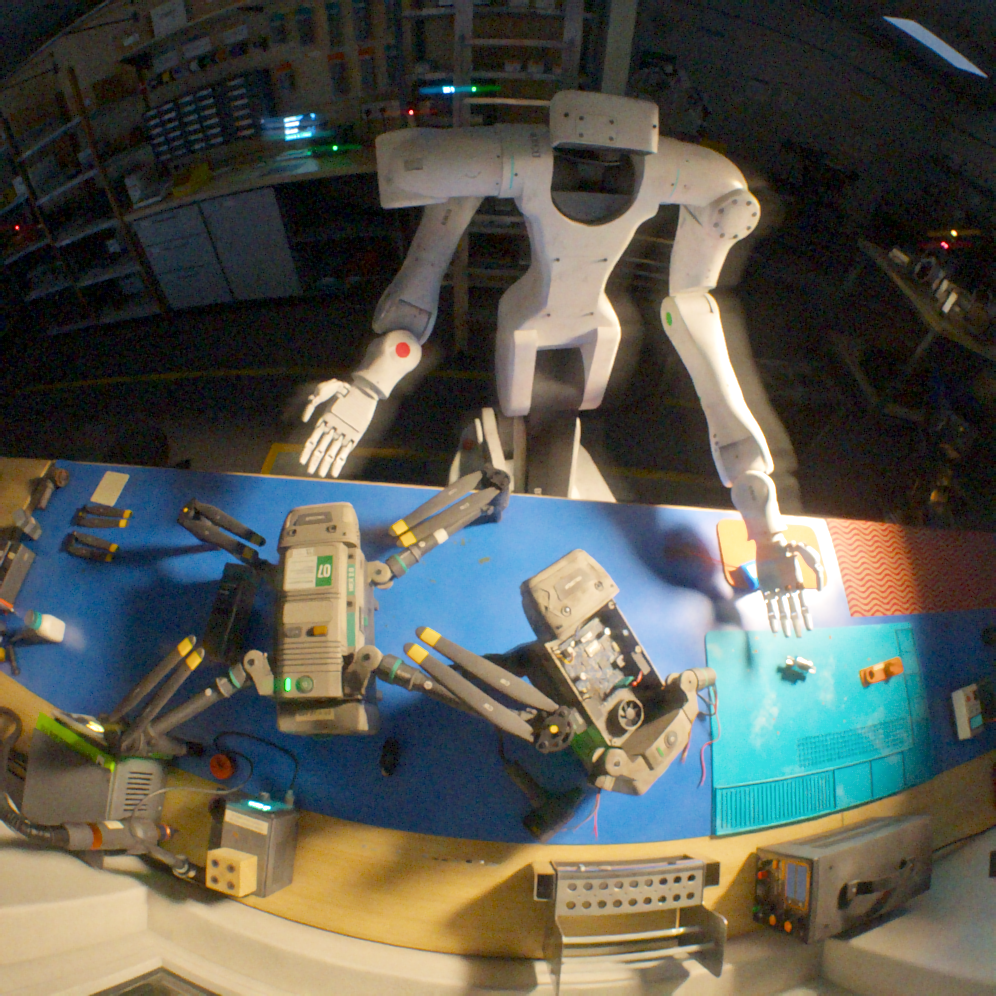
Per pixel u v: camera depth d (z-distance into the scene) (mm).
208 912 352
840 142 3311
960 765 500
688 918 410
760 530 666
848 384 2306
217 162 1975
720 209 504
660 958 388
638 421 1992
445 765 574
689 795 546
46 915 158
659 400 2078
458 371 2135
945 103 2172
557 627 473
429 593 723
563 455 965
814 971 293
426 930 432
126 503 791
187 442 1865
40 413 2020
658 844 508
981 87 1415
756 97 3202
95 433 1904
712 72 3090
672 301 744
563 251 561
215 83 1519
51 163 1440
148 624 650
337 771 556
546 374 805
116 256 2175
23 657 563
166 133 1624
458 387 2073
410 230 2223
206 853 453
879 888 295
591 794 553
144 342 2370
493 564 756
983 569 750
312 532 577
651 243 1940
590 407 885
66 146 1506
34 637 592
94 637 619
